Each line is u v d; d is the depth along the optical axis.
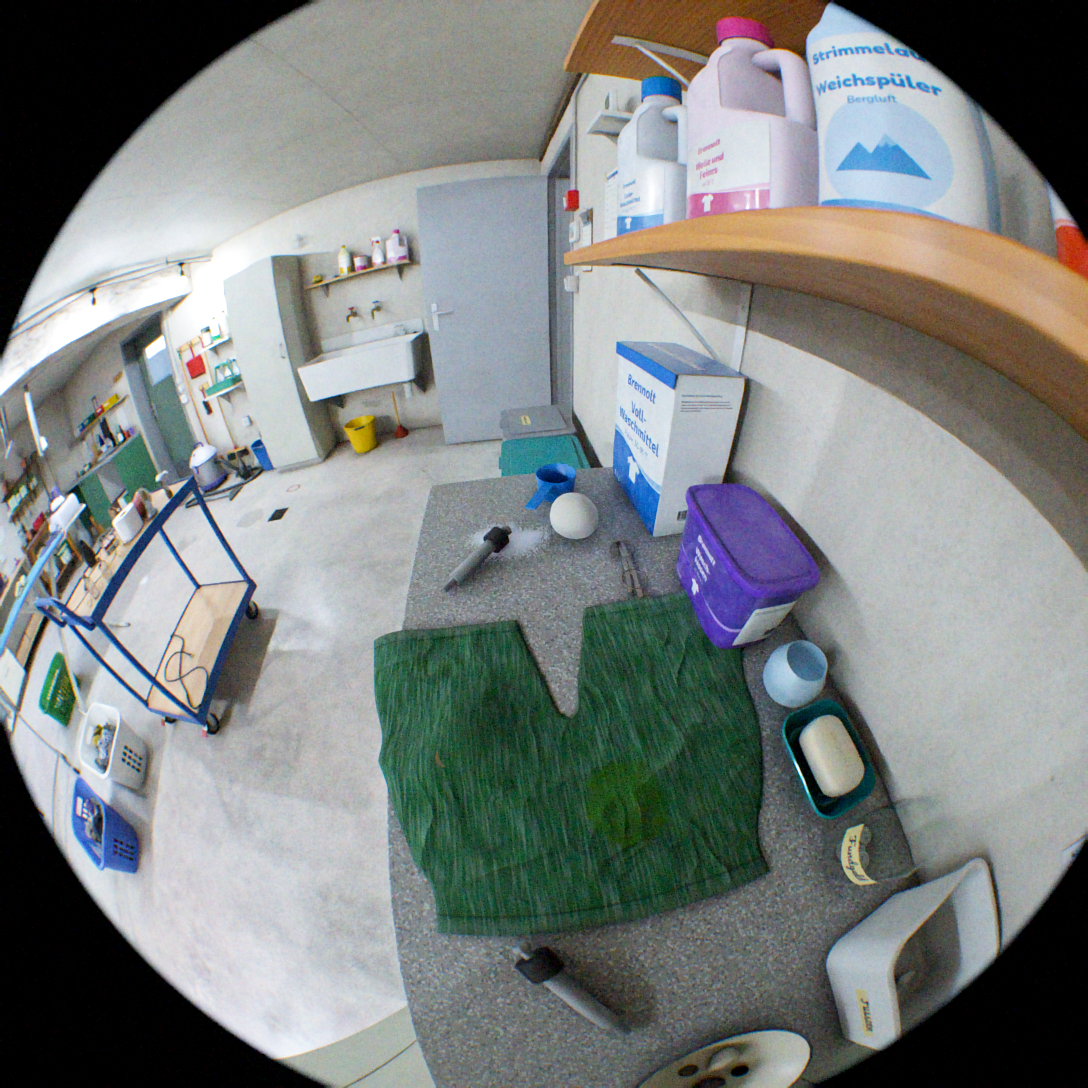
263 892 0.495
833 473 0.331
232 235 1.337
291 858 0.645
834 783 0.223
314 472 2.551
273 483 2.464
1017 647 0.115
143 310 1.020
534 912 0.186
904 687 0.236
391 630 1.435
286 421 2.314
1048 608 0.088
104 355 1.196
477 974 0.136
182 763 0.740
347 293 2.158
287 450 2.470
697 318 0.546
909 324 0.161
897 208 0.064
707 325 0.521
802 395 0.355
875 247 0.052
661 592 0.459
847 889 0.158
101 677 0.808
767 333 0.386
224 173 0.499
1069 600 0.067
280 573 1.667
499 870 0.215
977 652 0.156
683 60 0.154
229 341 2.004
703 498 0.412
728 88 0.103
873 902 0.134
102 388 1.397
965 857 0.088
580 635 0.411
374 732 1.081
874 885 0.149
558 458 1.354
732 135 0.130
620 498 0.620
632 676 0.364
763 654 0.380
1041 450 0.089
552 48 0.419
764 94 0.099
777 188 0.136
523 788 0.272
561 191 1.680
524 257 1.936
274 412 2.232
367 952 0.461
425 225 1.663
